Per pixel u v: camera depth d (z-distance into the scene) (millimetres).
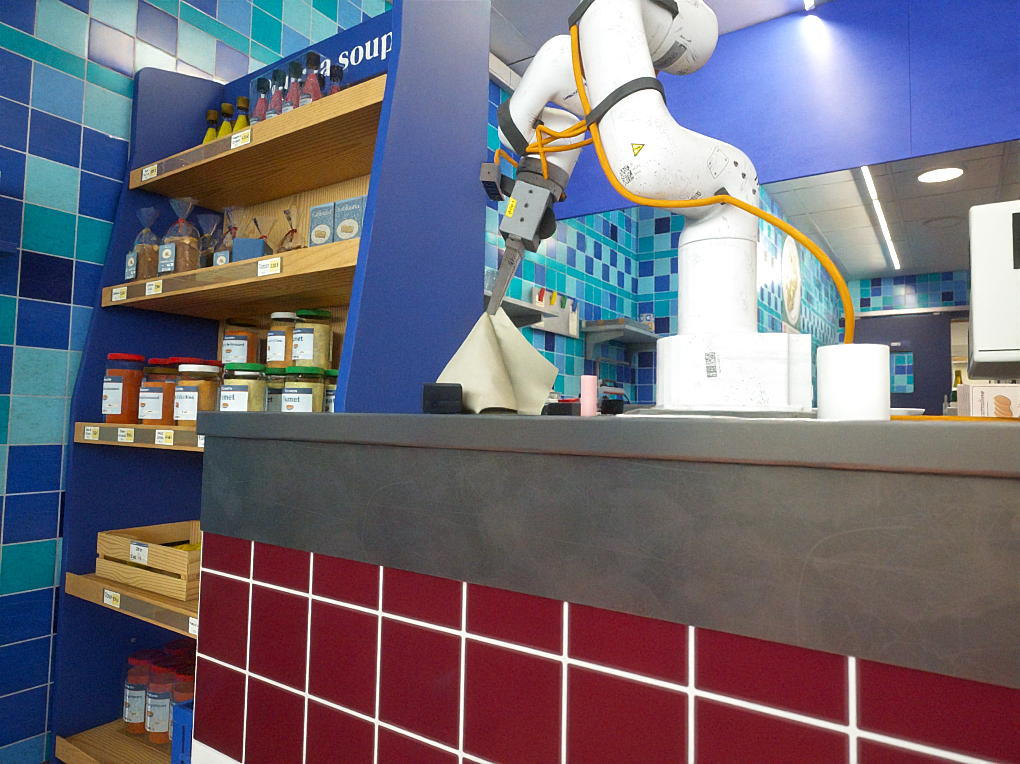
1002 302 576
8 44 1447
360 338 1048
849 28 2502
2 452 1425
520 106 890
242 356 1584
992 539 367
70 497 1507
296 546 693
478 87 1325
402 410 1125
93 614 1543
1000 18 2240
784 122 2614
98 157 1597
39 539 1480
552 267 3419
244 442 754
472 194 1302
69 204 1542
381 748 614
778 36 2647
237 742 734
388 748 610
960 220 5167
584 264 3720
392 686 612
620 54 644
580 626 509
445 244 1229
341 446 664
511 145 924
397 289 1120
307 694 675
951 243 5842
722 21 2696
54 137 1519
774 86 2644
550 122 920
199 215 1779
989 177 4300
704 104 2801
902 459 383
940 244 5881
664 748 466
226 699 749
